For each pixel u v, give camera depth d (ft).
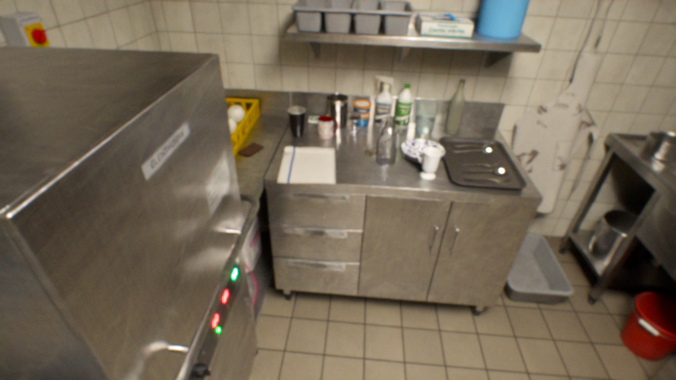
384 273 6.190
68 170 1.614
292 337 6.419
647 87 6.274
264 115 7.120
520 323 6.758
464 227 5.481
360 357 6.144
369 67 6.509
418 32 5.452
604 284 6.800
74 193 1.656
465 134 6.653
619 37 5.871
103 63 2.904
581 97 6.220
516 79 6.402
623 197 7.569
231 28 6.327
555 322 6.789
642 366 6.099
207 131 3.082
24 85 2.464
